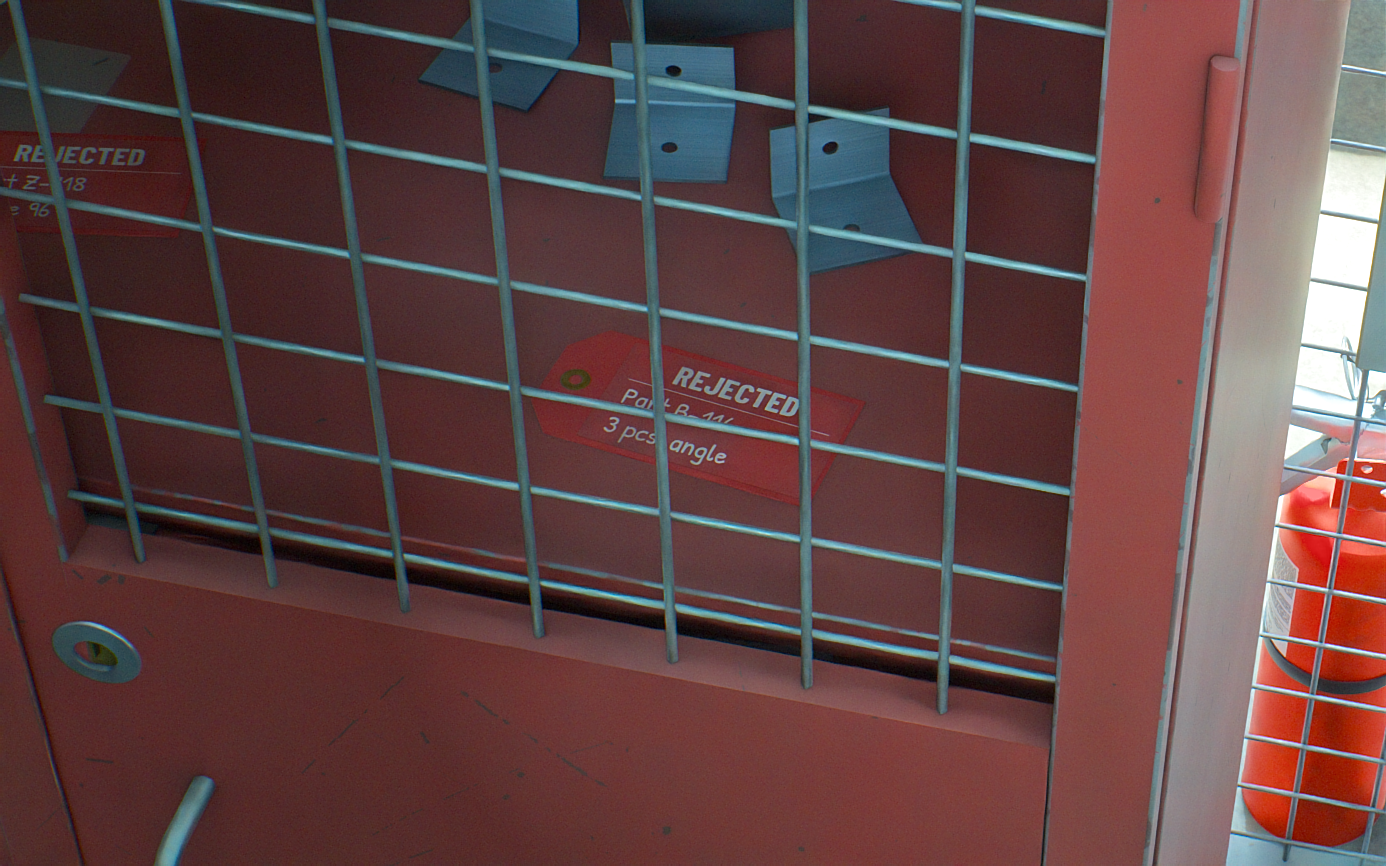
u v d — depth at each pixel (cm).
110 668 118.6
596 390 122.4
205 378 121.0
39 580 115.7
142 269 124.9
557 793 119.6
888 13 141.0
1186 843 140.3
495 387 106.2
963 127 94.3
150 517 117.7
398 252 127.0
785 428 121.9
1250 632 169.9
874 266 129.1
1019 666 115.5
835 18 140.4
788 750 115.5
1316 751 196.5
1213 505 113.4
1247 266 107.7
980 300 128.2
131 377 120.6
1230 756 173.7
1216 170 92.2
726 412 122.2
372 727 118.7
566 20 136.5
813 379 124.1
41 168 128.4
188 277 124.8
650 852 121.3
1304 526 200.3
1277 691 193.2
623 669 113.8
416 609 114.8
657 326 102.4
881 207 131.4
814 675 114.4
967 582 117.3
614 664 113.9
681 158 132.4
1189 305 97.0
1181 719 118.0
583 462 119.7
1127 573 105.9
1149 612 107.1
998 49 139.9
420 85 134.4
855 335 126.1
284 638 115.8
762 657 114.7
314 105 132.9
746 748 115.8
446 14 138.0
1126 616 107.4
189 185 128.5
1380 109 278.8
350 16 137.3
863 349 102.2
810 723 114.2
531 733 117.3
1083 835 116.2
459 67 135.2
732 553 117.2
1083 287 129.4
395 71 134.9
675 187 131.4
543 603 165.4
